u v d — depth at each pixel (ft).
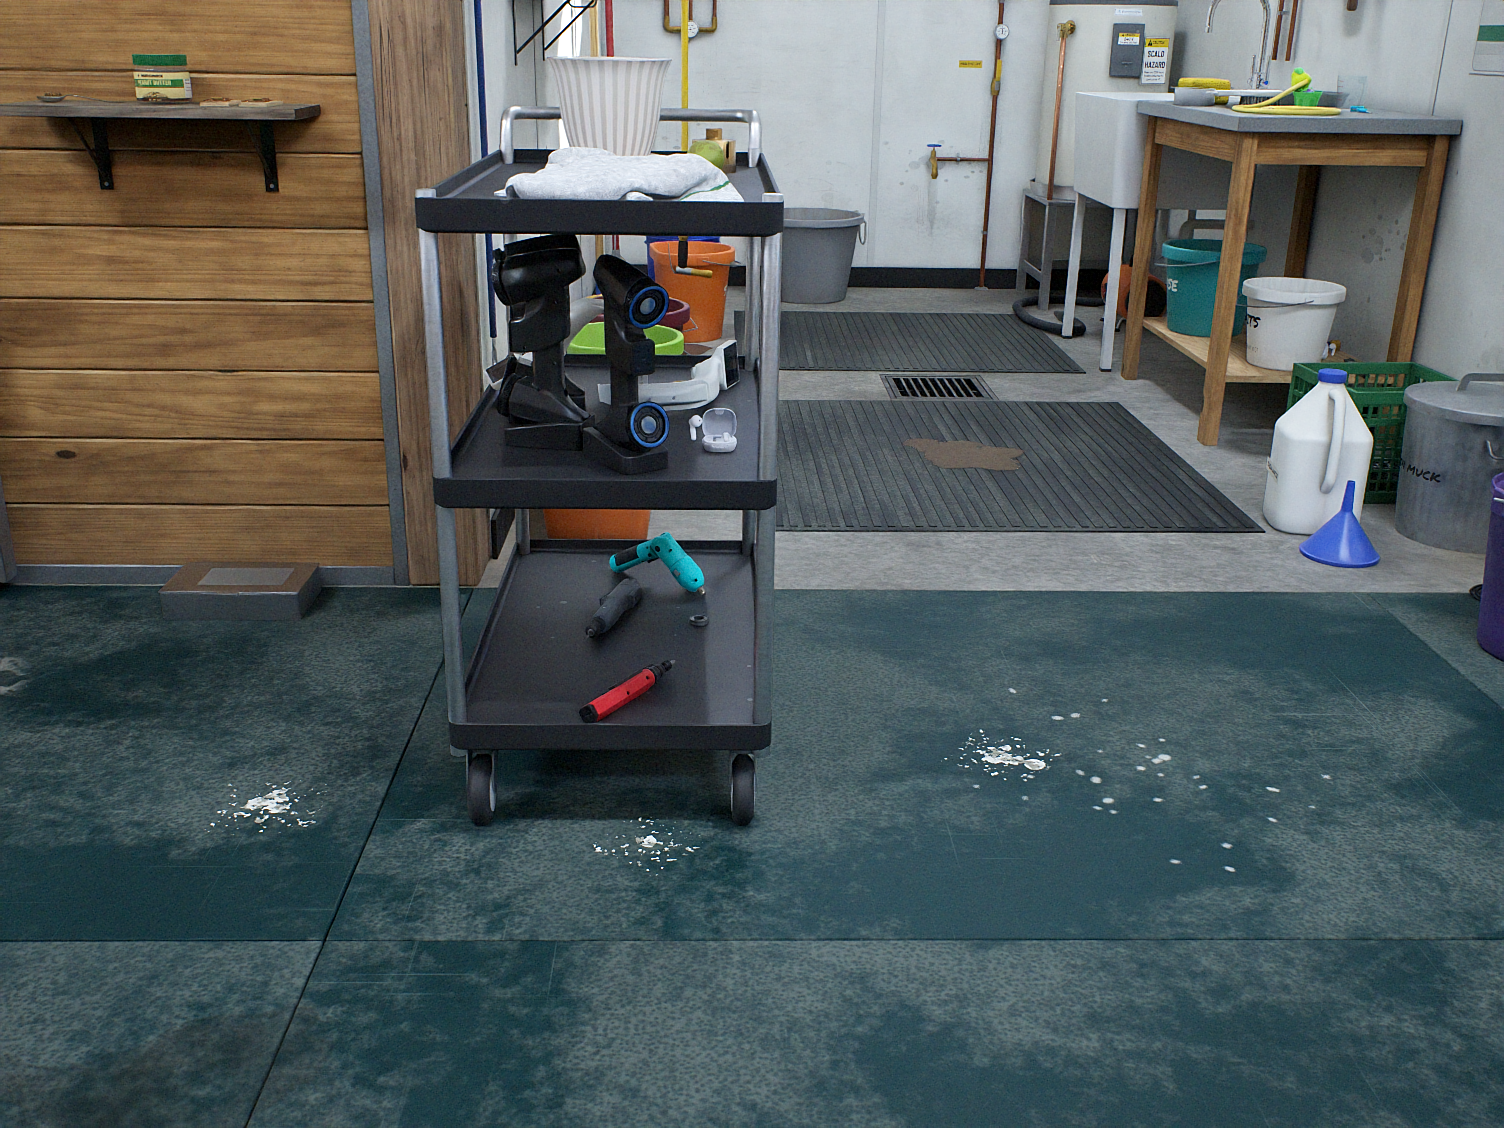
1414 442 10.506
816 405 14.174
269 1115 4.864
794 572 9.830
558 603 7.923
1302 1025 5.390
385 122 8.443
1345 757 7.413
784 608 9.216
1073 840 6.607
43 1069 5.061
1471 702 8.055
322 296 8.829
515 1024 5.327
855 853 6.474
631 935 5.862
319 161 8.553
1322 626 9.068
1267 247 16.205
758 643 6.294
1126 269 18.293
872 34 19.733
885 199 20.515
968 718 7.771
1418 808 6.931
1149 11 18.124
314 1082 5.019
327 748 7.337
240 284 8.792
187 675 8.132
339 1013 5.371
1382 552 10.396
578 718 6.605
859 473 11.976
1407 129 12.027
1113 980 5.630
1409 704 8.018
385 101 8.402
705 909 6.044
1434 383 10.736
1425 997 5.559
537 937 5.840
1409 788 7.115
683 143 15.433
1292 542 10.574
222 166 8.550
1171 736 7.607
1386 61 13.381
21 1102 4.905
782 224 5.683
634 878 6.256
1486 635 8.694
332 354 8.960
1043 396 14.748
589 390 7.777
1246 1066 5.170
